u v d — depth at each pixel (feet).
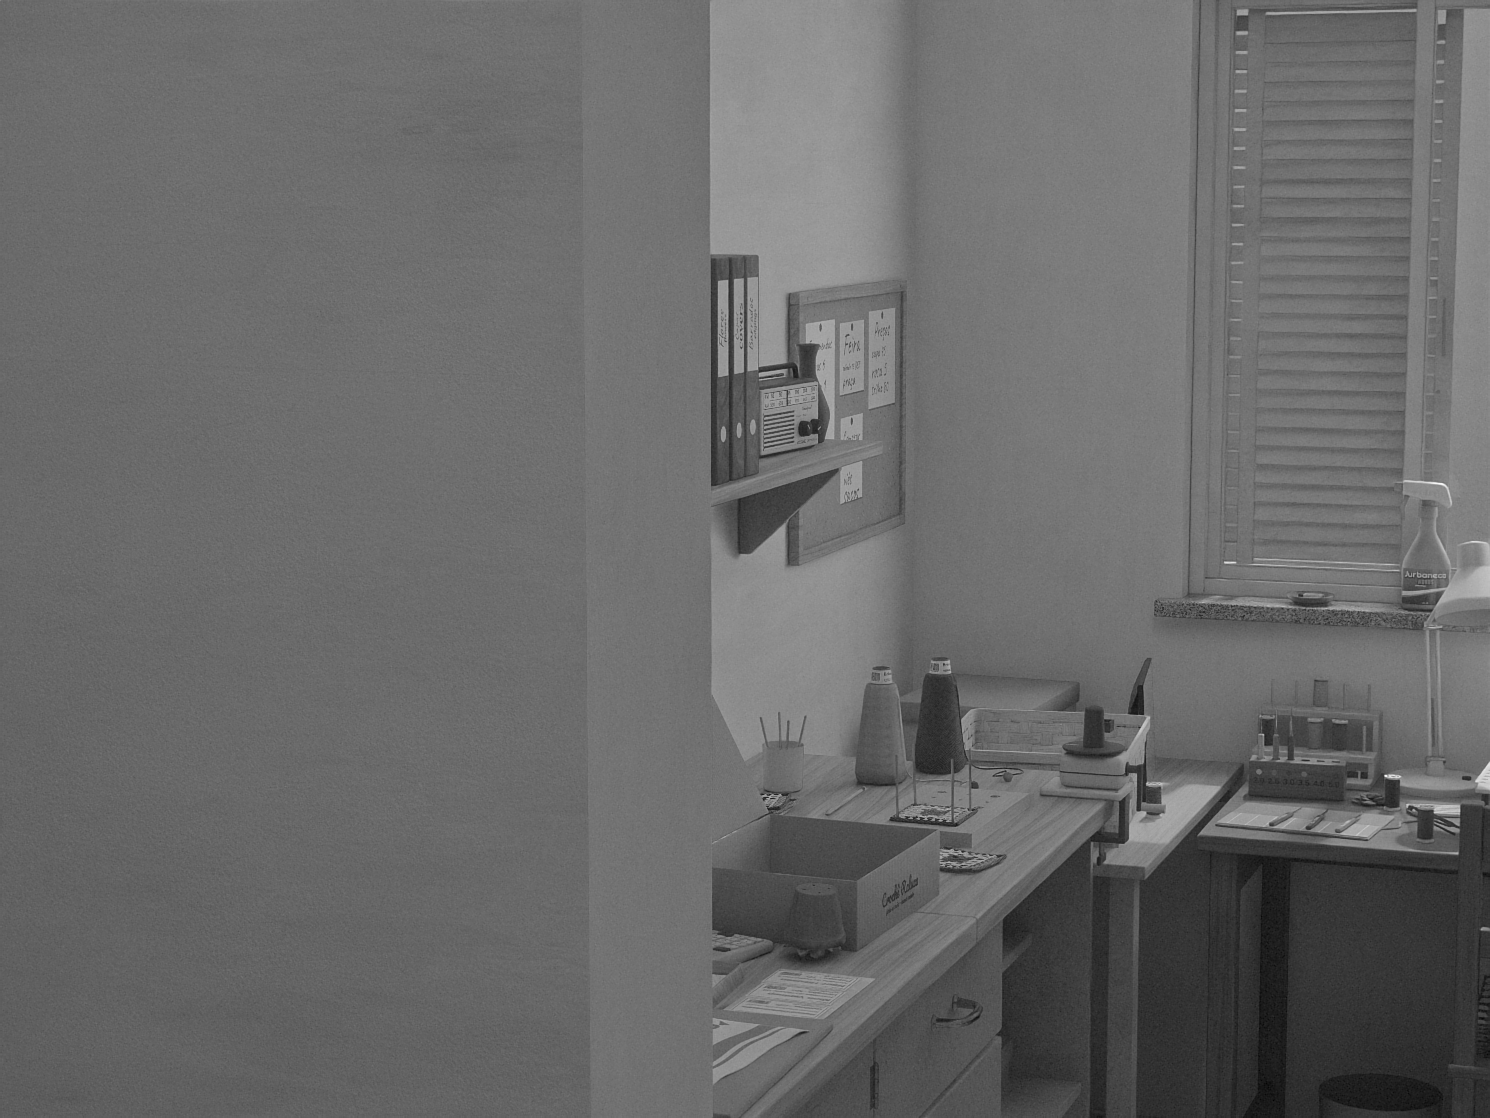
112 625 4.290
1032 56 17.179
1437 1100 16.623
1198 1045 17.588
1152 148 17.009
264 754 4.231
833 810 13.795
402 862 4.177
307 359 4.128
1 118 4.246
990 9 17.229
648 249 4.188
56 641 4.326
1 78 4.238
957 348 17.553
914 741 16.721
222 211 4.144
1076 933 14.777
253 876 4.262
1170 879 17.518
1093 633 17.489
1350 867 17.143
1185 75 16.892
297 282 4.118
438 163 4.022
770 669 15.383
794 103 15.350
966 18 17.284
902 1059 11.439
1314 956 17.281
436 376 4.063
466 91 3.995
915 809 13.500
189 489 4.218
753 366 13.111
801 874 12.474
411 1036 4.207
